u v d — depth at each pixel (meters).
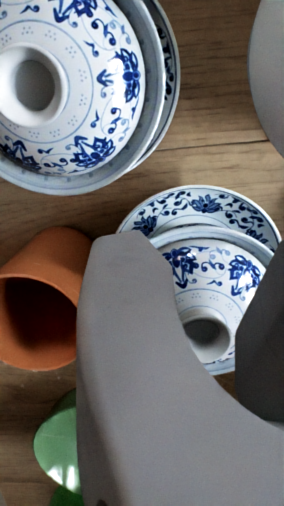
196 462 0.062
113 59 0.139
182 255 0.181
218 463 0.062
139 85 0.151
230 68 0.205
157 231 0.243
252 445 0.065
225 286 0.177
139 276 0.100
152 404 0.069
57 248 0.222
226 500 0.058
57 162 0.160
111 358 0.076
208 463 0.062
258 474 0.062
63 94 0.131
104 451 0.064
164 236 0.181
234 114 0.216
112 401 0.069
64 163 0.161
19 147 0.155
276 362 0.126
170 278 0.100
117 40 0.139
